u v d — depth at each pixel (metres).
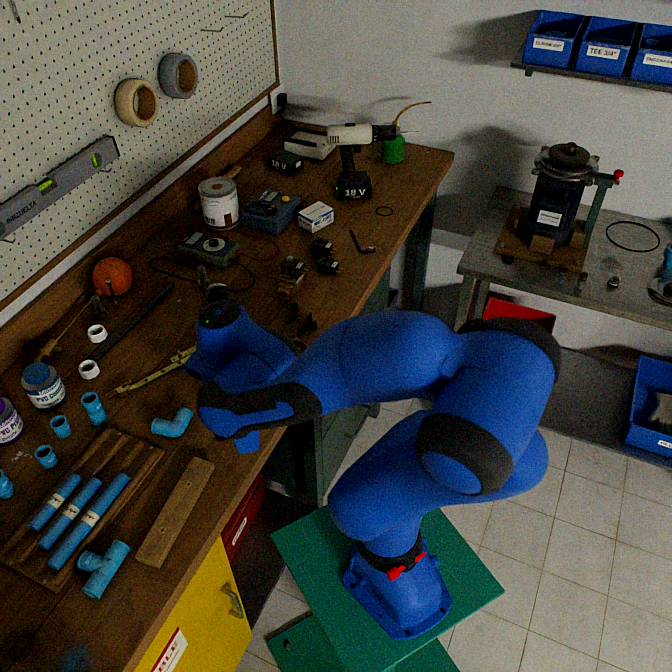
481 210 2.171
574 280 1.709
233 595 1.341
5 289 1.310
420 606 1.072
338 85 2.085
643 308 1.621
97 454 1.202
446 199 2.204
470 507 2.095
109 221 1.544
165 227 1.766
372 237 1.705
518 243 1.807
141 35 1.450
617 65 1.478
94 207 1.485
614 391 2.218
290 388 0.744
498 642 1.779
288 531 1.243
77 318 1.455
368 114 2.110
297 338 1.429
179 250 1.650
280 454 1.891
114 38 1.375
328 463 1.885
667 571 1.913
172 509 1.099
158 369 1.371
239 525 1.799
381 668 1.054
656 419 2.095
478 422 0.594
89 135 1.398
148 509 1.122
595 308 1.654
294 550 1.213
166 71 1.518
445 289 2.491
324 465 1.847
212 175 1.920
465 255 1.800
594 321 2.275
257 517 1.925
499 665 1.734
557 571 1.926
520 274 1.732
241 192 1.890
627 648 1.755
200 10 1.620
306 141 1.996
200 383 1.338
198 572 1.204
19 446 1.229
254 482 1.845
